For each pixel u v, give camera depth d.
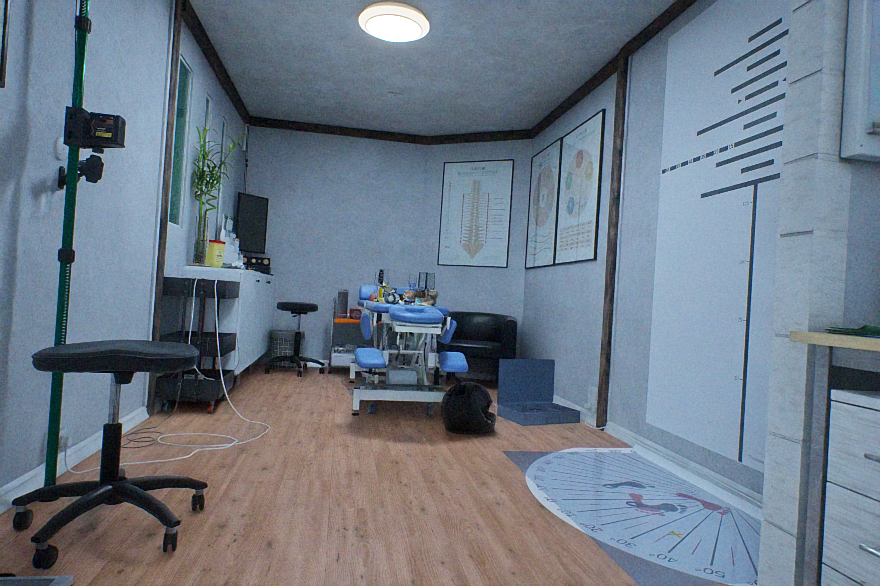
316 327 5.590
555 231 4.541
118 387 1.690
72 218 1.910
